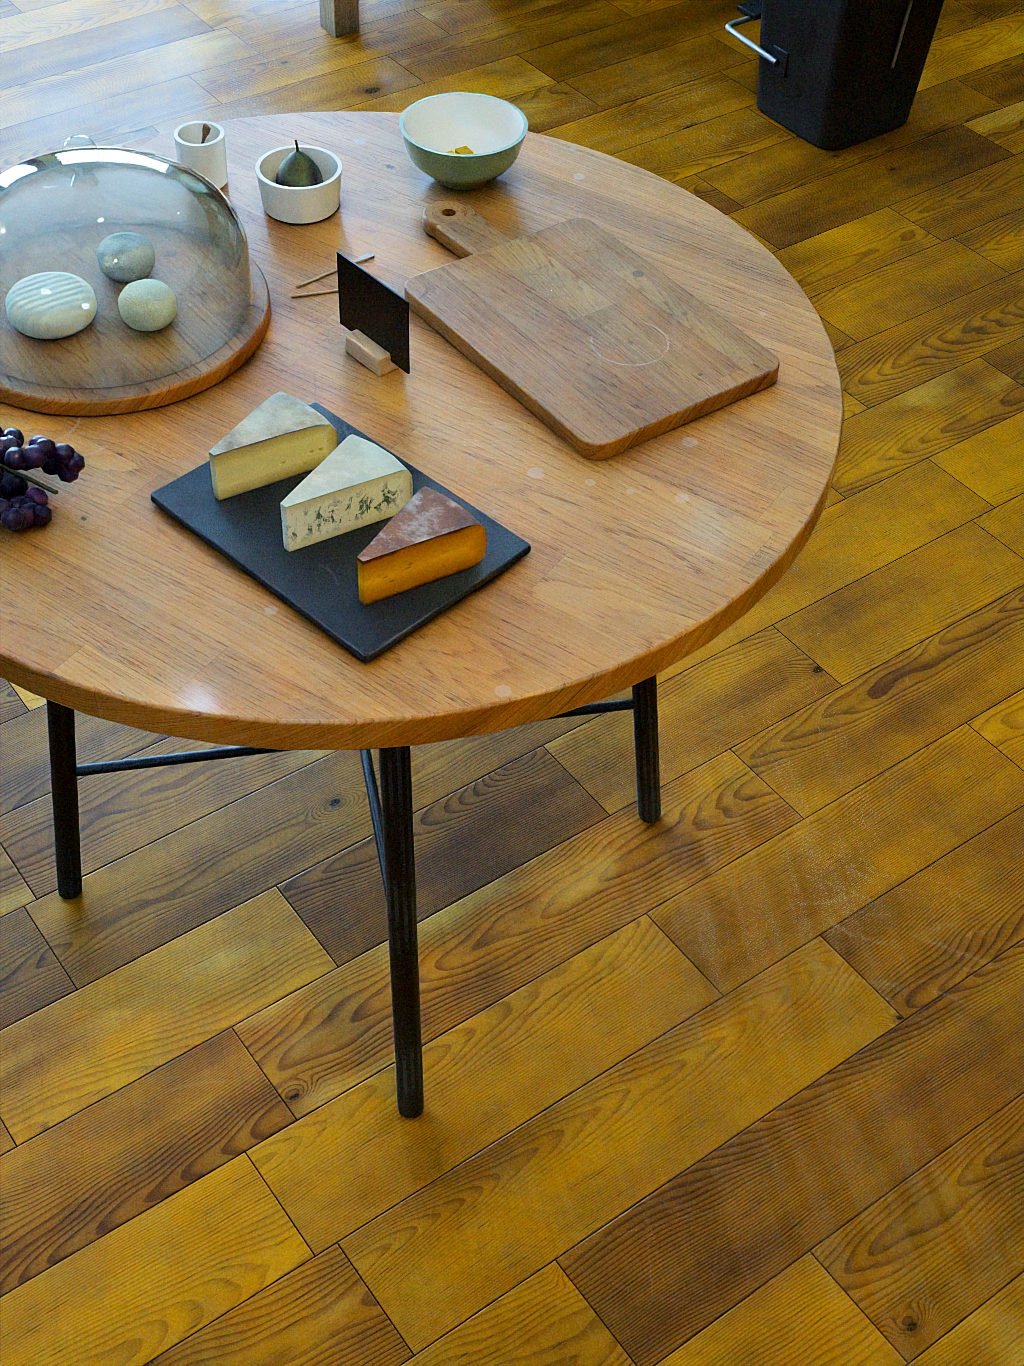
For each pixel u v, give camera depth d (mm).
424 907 2019
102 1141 1800
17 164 3151
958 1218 1767
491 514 1409
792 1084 1869
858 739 2223
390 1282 1703
